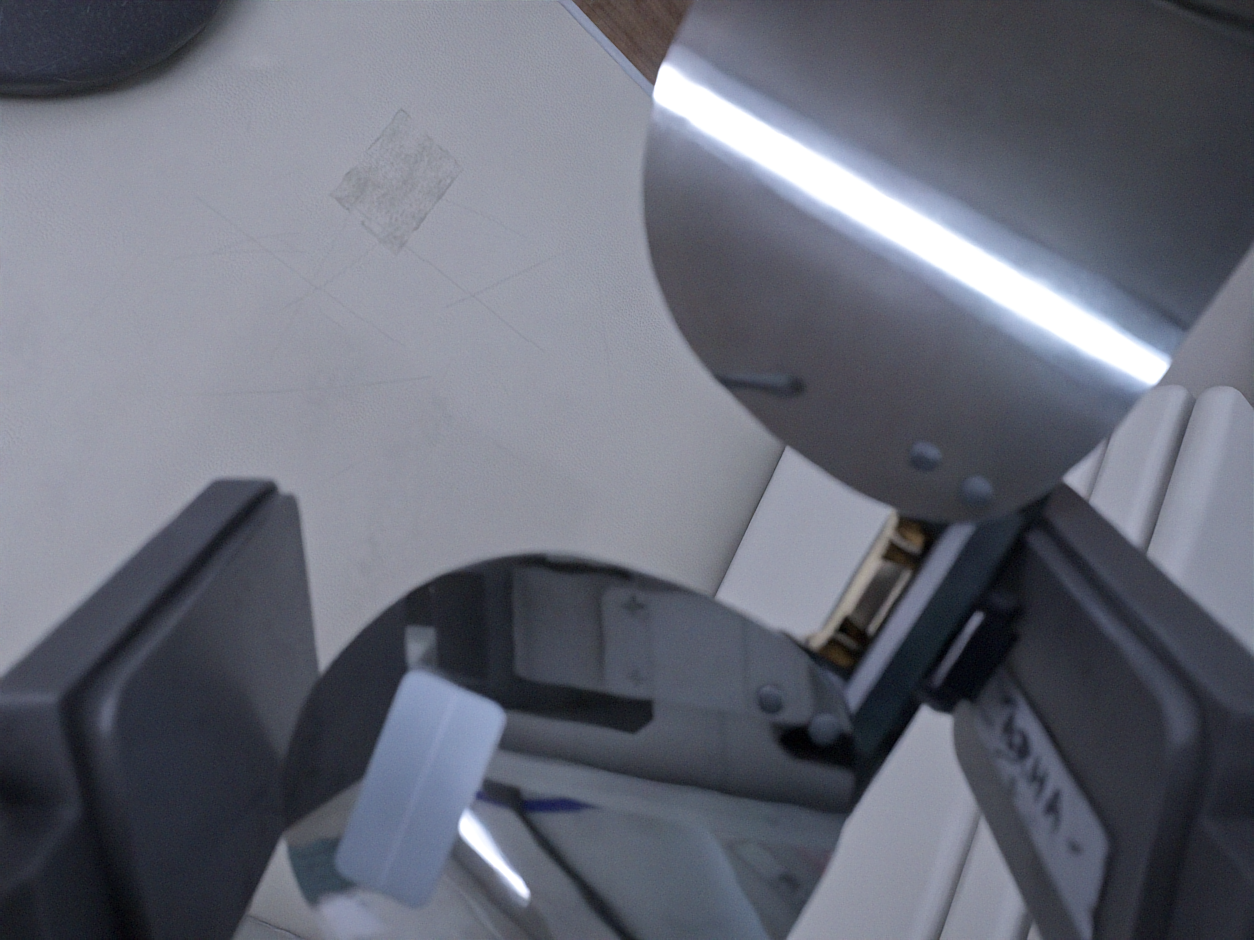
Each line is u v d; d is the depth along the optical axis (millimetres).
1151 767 65
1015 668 89
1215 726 62
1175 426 322
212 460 340
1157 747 65
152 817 69
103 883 67
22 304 312
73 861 63
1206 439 308
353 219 371
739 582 435
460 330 392
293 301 357
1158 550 297
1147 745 66
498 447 398
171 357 335
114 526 323
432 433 383
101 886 67
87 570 318
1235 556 306
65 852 63
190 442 336
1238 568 306
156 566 78
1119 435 332
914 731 323
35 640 310
